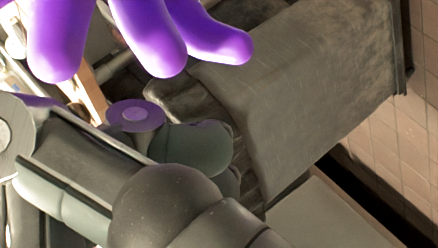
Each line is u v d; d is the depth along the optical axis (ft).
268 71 7.528
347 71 8.070
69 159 0.607
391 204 11.879
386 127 10.454
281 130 7.909
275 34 7.802
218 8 9.946
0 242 0.666
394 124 10.209
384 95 8.755
